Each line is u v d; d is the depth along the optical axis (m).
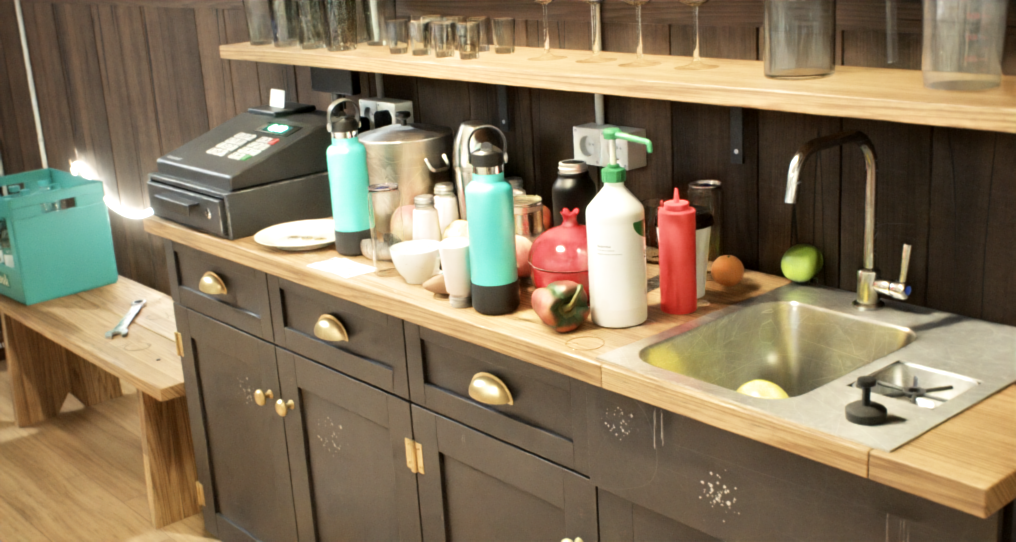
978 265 1.762
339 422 2.366
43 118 4.451
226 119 3.388
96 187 3.775
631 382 1.635
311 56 2.496
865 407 1.431
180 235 2.605
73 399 4.170
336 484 2.434
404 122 2.438
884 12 1.781
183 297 2.764
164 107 3.671
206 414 2.838
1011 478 1.294
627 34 2.177
